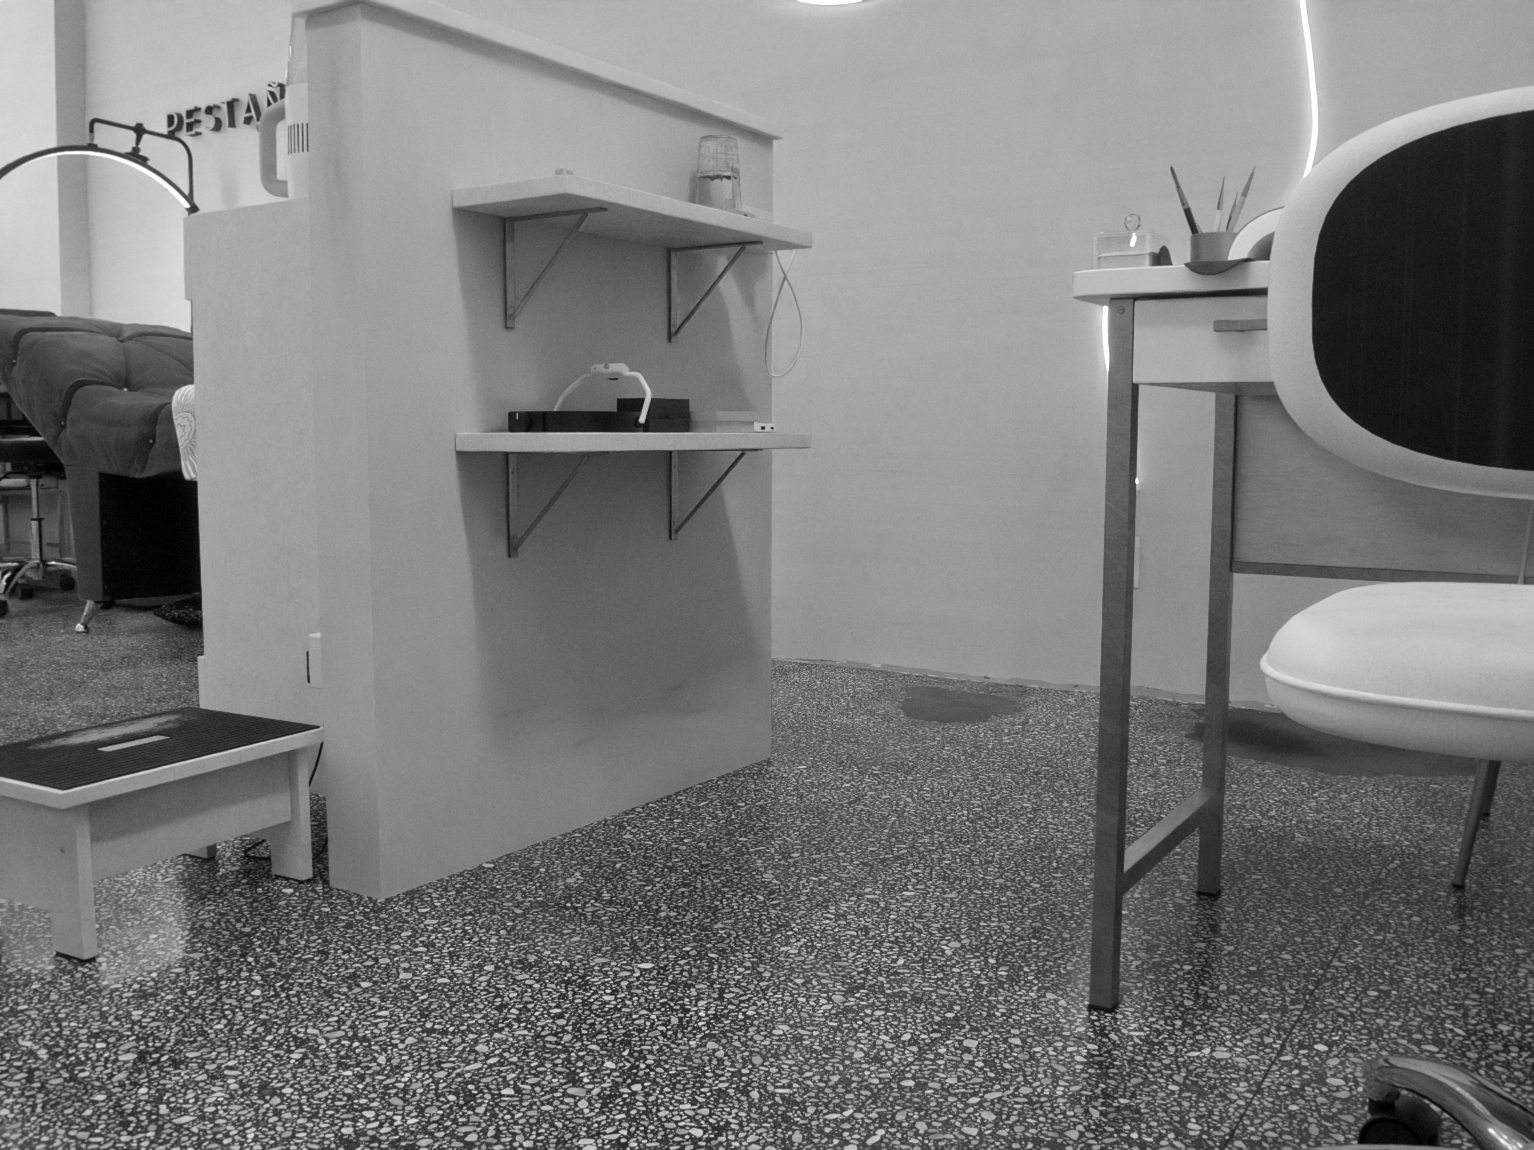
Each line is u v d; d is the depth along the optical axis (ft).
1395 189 2.172
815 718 9.554
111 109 16.548
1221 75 9.623
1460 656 2.338
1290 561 5.603
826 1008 4.720
